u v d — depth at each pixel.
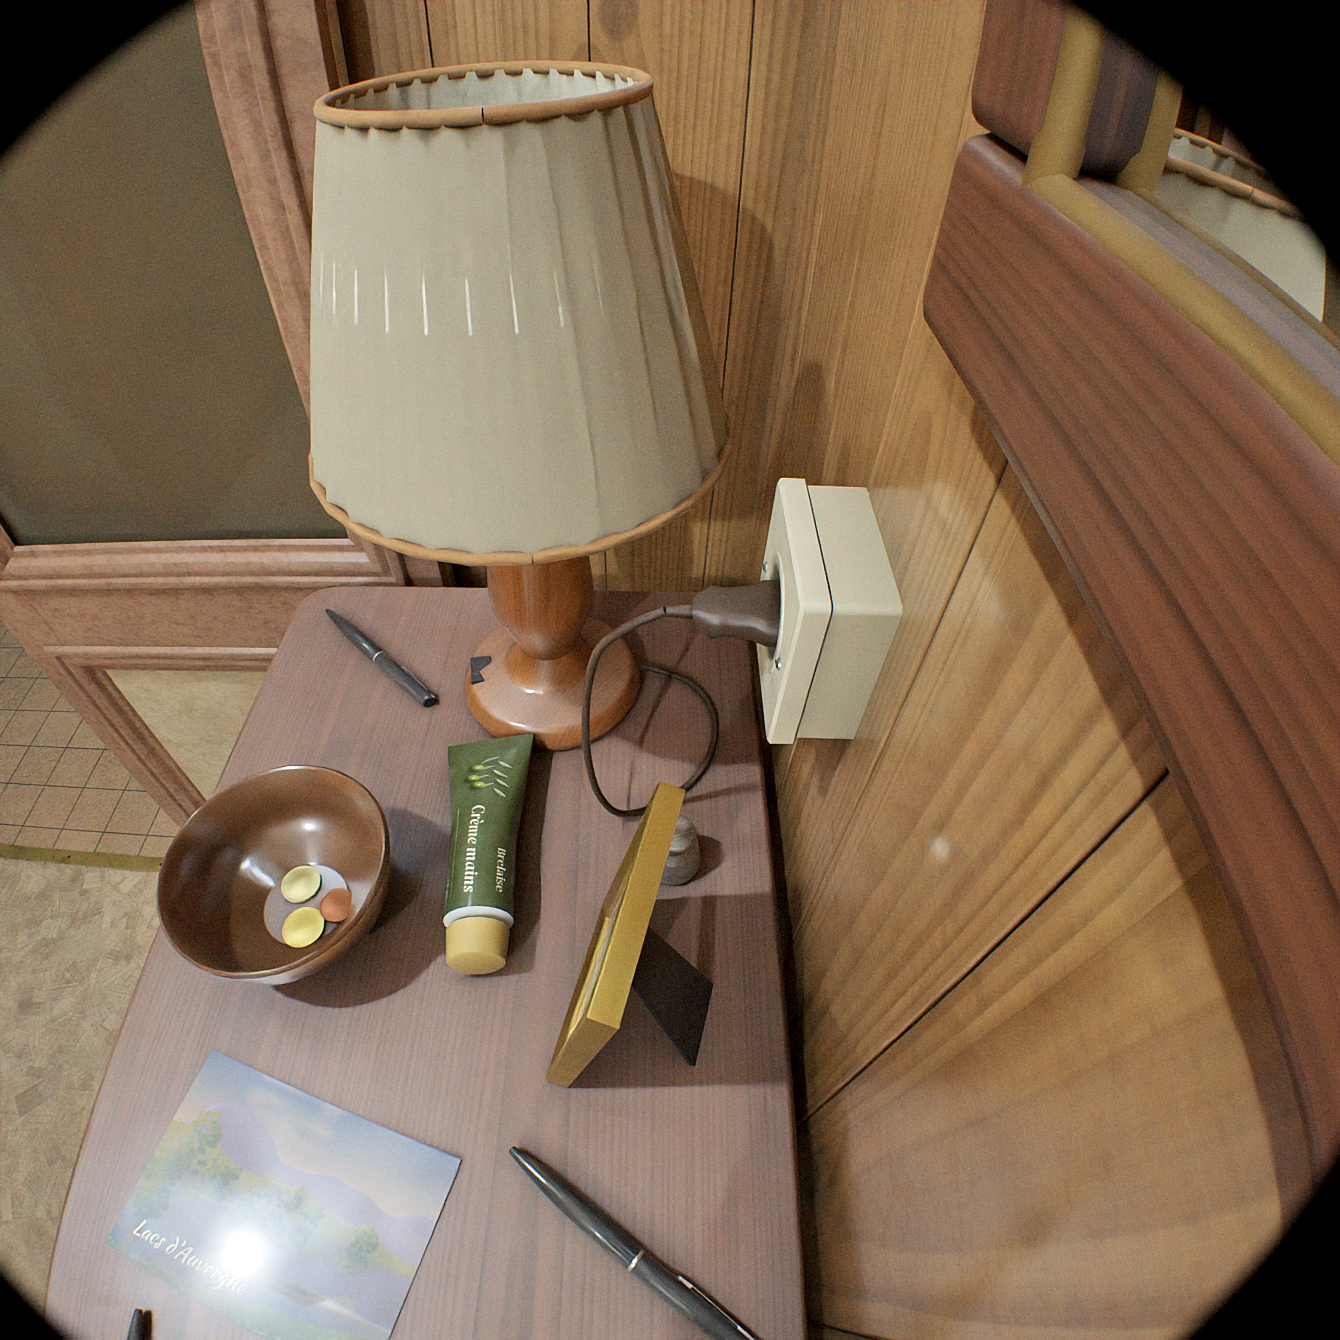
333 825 0.426
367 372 0.276
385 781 0.471
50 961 1.183
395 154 0.225
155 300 0.503
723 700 0.514
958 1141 0.190
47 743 1.491
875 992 0.271
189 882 0.380
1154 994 0.117
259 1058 0.361
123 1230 0.304
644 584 0.712
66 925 1.228
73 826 1.360
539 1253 0.309
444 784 0.470
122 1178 0.320
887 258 0.268
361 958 0.397
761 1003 0.381
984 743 0.190
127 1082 0.350
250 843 0.416
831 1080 0.326
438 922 0.411
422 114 0.212
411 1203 0.320
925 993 0.222
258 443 0.602
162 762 0.915
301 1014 0.377
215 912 0.389
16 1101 1.028
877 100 0.269
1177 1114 0.107
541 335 0.258
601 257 0.255
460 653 0.544
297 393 0.566
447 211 0.230
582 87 0.291
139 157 0.422
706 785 0.468
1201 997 0.105
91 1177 0.319
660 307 0.278
